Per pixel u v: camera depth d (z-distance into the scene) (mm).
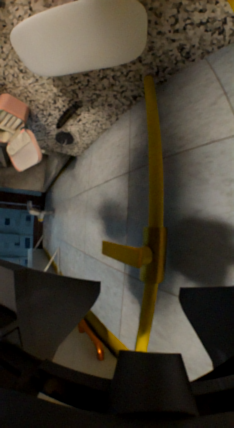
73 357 173
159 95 151
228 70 69
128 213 193
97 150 301
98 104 198
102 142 284
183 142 125
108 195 242
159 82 142
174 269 126
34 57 72
